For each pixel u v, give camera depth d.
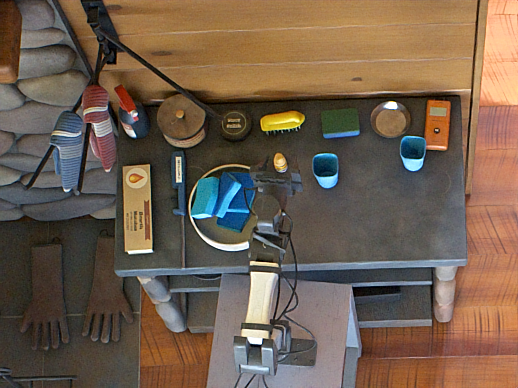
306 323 3.621
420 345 4.270
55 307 4.260
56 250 4.302
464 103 3.747
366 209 3.610
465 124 3.885
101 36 3.201
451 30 3.338
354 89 3.642
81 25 3.233
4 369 3.365
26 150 3.798
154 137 3.654
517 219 4.368
